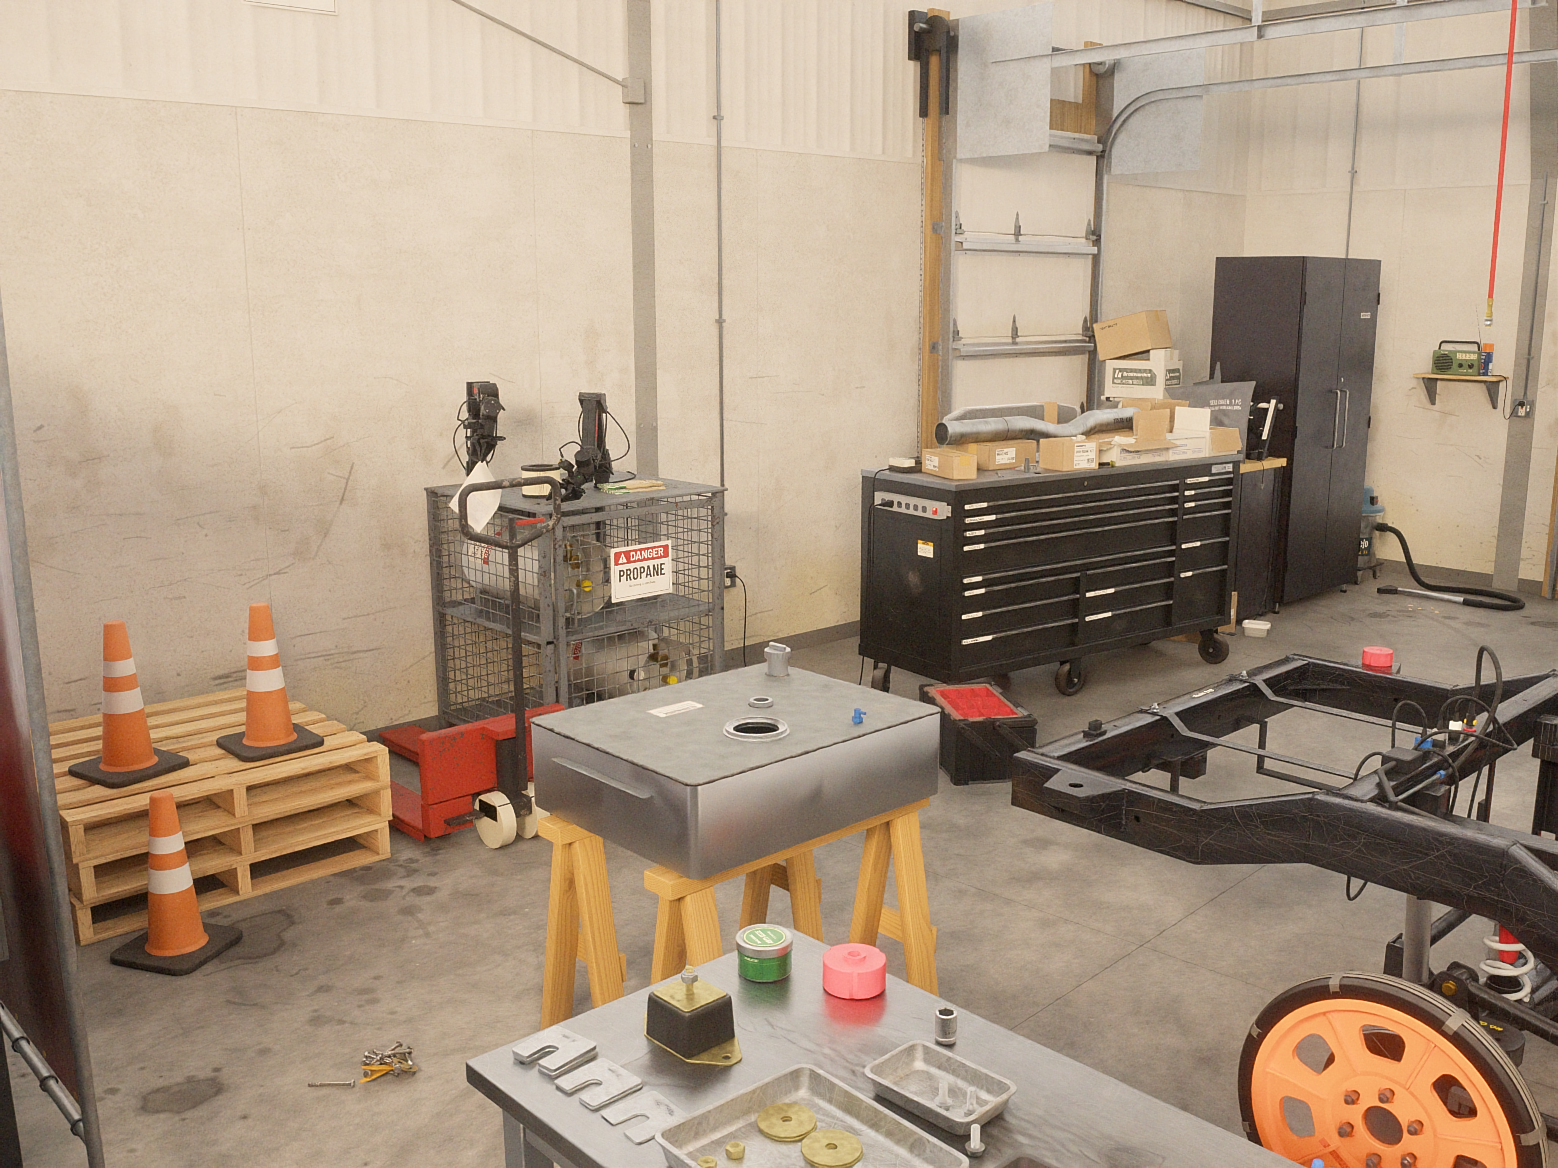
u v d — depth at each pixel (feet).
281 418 16.741
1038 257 25.709
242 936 12.866
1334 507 26.520
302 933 12.987
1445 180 27.711
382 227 17.246
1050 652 19.980
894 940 12.881
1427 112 27.767
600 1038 5.780
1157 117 25.554
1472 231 27.468
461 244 18.021
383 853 14.702
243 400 16.391
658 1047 5.712
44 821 7.833
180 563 16.172
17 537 7.498
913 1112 5.227
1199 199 29.604
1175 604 21.426
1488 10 17.019
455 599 17.895
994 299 25.044
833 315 22.757
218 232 15.888
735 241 21.124
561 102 18.710
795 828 9.864
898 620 19.654
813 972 6.349
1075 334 27.216
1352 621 25.292
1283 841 9.339
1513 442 27.461
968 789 16.798
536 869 14.472
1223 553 22.047
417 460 18.066
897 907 13.575
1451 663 22.401
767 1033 5.822
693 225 20.536
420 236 17.613
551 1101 5.322
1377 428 29.483
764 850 9.685
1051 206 25.748
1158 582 21.091
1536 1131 7.570
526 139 18.429
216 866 13.426
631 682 17.370
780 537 22.699
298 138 16.351
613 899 13.758
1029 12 21.944
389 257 17.371
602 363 19.811
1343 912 13.391
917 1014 5.974
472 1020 11.443
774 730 11.315
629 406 20.247
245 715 15.570
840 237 22.600
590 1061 5.605
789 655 11.694
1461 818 9.609
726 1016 5.721
